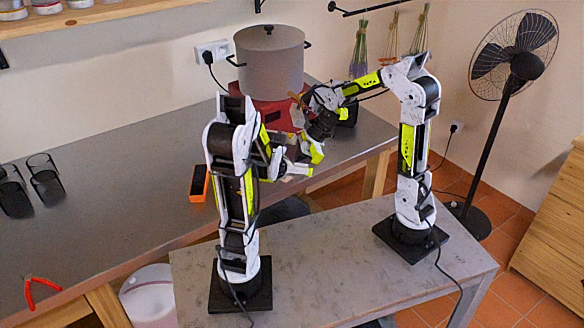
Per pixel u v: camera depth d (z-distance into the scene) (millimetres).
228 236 811
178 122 1478
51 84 1254
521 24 1608
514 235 2198
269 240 1007
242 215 811
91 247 1010
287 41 1176
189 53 1467
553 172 2055
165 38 1386
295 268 938
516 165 2217
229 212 807
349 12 1638
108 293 1033
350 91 910
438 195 2460
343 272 927
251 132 690
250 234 803
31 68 1200
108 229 1058
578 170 1505
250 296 863
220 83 1612
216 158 693
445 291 925
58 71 1246
